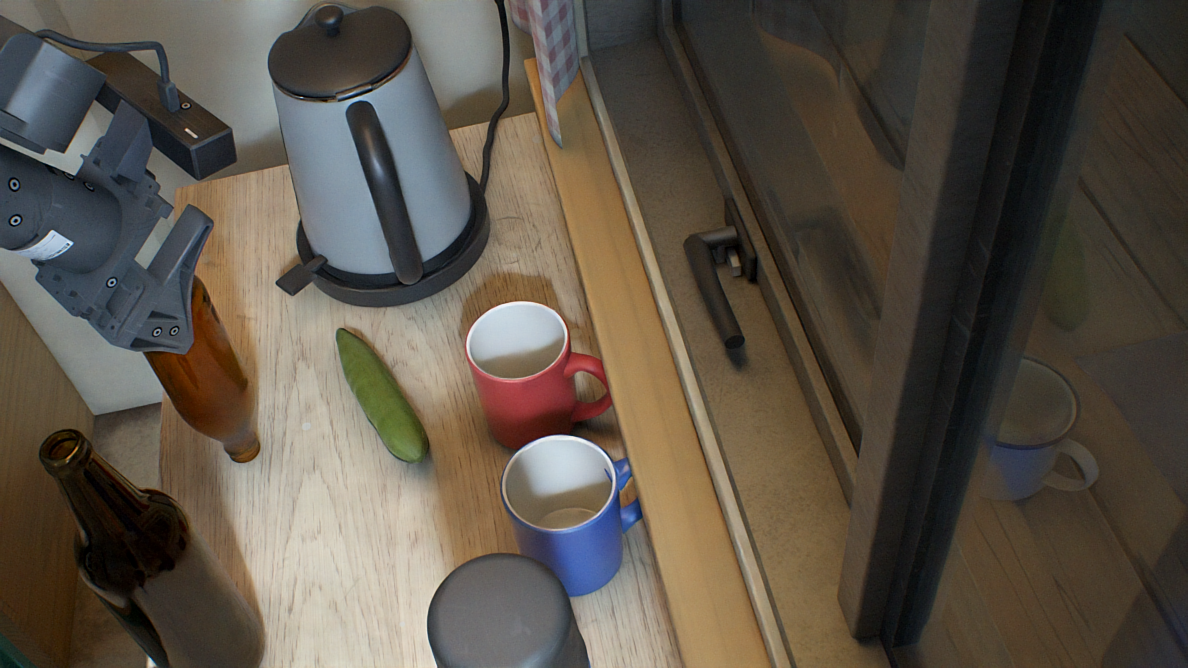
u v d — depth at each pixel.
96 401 2.068
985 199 0.366
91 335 1.942
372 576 0.870
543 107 0.972
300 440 0.963
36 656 1.712
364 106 0.902
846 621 0.612
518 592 0.546
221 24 1.538
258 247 1.122
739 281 0.779
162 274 0.734
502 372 0.944
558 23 0.916
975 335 0.402
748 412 0.710
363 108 0.899
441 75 1.645
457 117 1.704
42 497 1.806
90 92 0.660
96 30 1.521
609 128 0.922
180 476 0.959
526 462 0.815
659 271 0.816
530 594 0.545
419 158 0.967
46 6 1.483
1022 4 0.316
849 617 0.603
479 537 0.877
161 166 1.700
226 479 0.949
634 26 0.955
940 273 0.397
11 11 1.485
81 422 2.023
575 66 0.967
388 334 1.023
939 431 0.452
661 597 0.822
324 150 0.940
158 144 0.713
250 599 0.873
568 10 0.925
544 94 0.897
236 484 0.944
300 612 0.860
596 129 0.944
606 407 0.886
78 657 1.783
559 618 0.535
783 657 0.624
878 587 0.567
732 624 0.654
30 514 1.753
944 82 0.344
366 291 1.030
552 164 0.926
